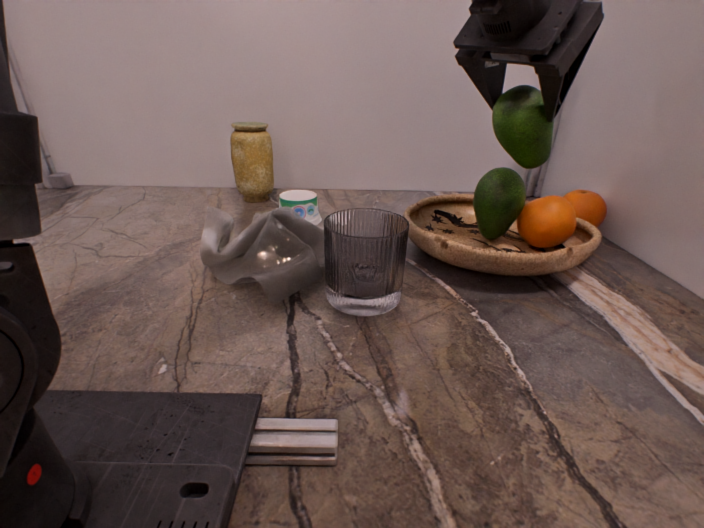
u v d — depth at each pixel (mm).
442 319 364
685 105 431
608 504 206
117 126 726
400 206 687
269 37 653
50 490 144
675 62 445
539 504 205
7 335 103
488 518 198
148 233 549
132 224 582
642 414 263
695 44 419
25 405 112
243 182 665
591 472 223
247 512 199
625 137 526
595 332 349
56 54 666
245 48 662
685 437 246
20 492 130
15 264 106
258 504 203
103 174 772
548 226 450
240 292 403
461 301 394
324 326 351
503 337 340
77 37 654
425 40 655
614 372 301
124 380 284
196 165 762
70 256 476
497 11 305
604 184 568
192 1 628
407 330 347
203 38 654
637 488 214
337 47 660
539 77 350
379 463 226
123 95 699
